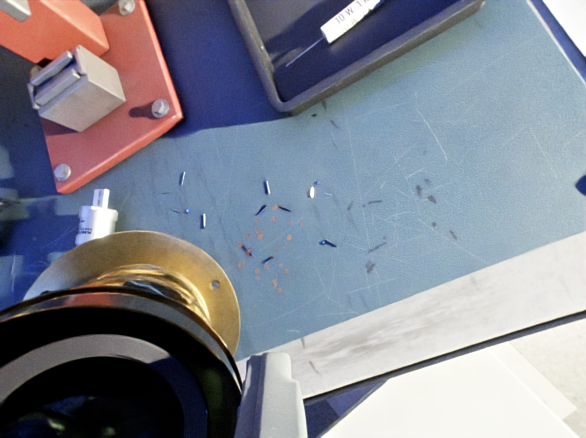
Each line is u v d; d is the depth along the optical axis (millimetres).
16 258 322
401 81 218
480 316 191
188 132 271
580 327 888
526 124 191
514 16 200
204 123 267
